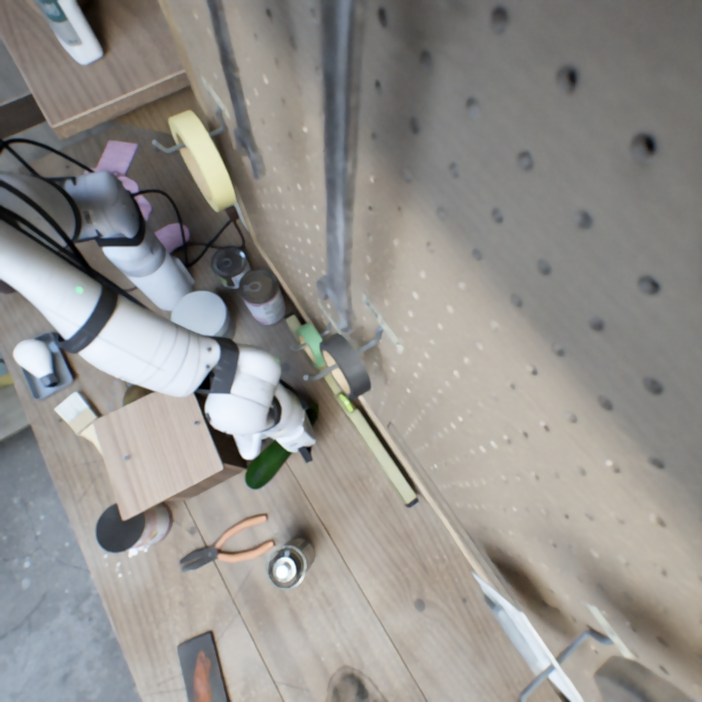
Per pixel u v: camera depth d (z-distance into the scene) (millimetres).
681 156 85
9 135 974
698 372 109
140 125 574
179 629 704
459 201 159
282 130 294
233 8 251
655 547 170
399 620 712
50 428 813
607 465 169
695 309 100
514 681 685
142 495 603
